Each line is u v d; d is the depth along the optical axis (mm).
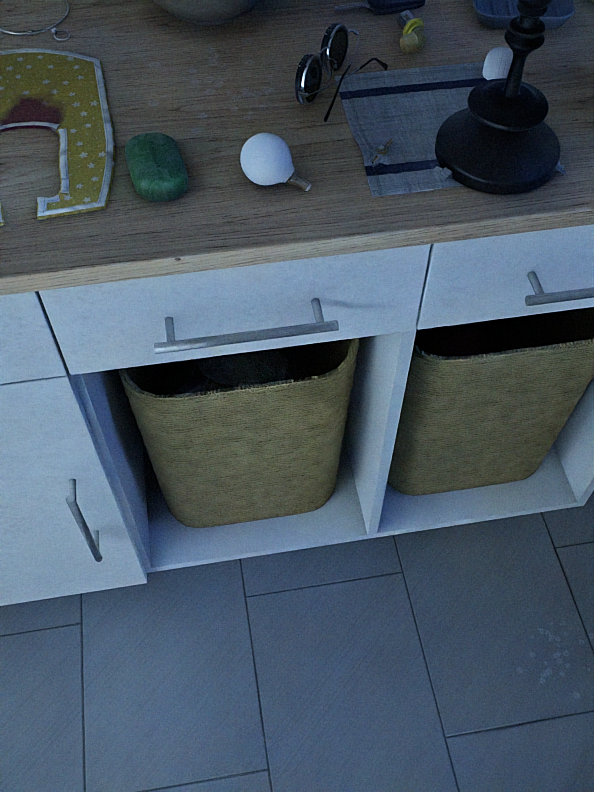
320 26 1019
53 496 1143
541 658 1467
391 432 1193
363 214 826
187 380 1661
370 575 1557
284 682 1441
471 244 863
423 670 1454
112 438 1160
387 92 940
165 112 920
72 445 1047
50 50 979
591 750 1379
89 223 818
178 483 1326
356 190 846
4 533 1206
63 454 1061
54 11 1037
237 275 843
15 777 1353
